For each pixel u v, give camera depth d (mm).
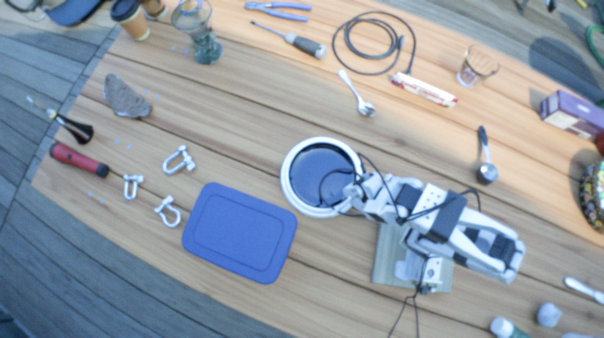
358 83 648
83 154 614
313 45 641
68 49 1639
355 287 532
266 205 495
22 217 1330
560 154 598
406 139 610
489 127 617
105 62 683
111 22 1684
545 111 608
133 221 570
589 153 597
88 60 1602
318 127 620
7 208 1345
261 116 628
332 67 660
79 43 1648
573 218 554
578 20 1692
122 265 1268
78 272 1254
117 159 607
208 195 500
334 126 620
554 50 1596
